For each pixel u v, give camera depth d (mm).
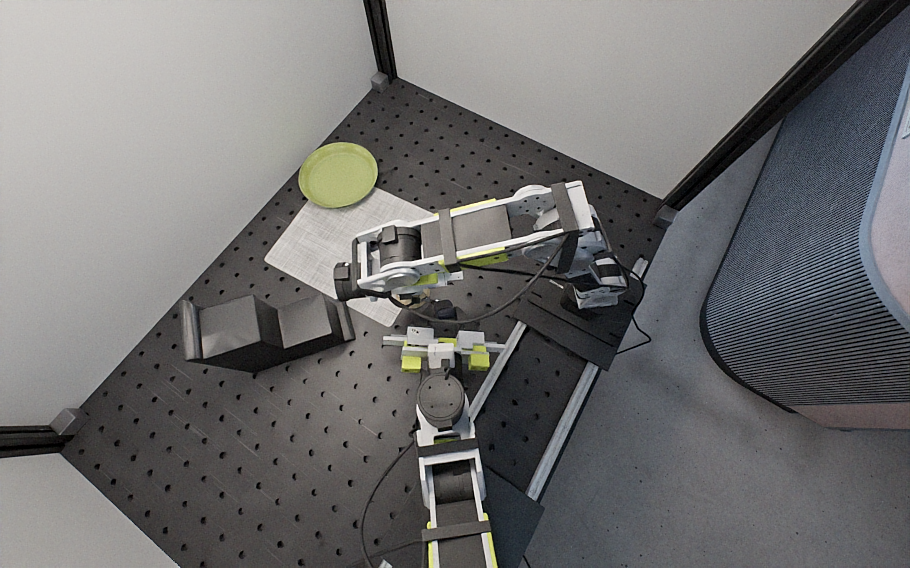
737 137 693
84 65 531
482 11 812
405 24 958
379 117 1084
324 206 939
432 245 478
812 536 1434
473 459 525
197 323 642
